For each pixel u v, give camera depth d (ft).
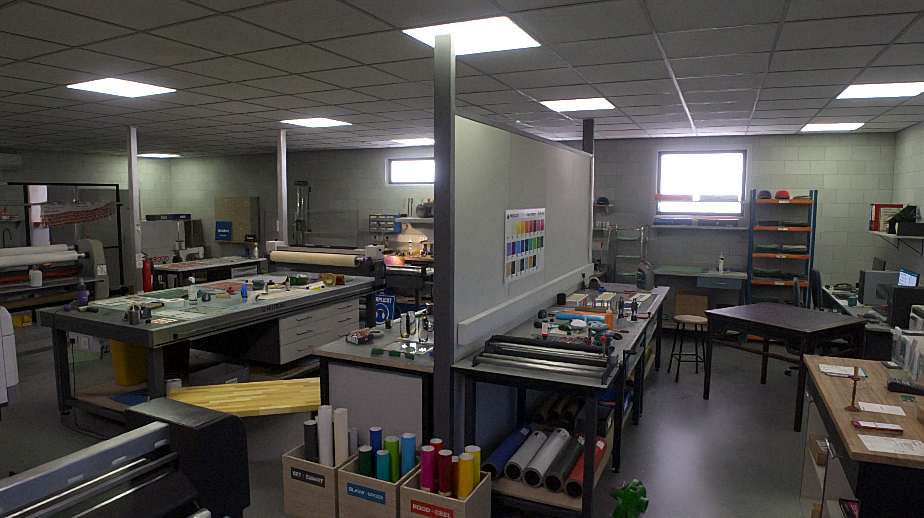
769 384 18.190
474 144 10.822
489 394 12.156
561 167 16.532
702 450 13.393
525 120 20.747
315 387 13.596
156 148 31.855
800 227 22.393
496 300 12.260
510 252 12.835
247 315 15.364
